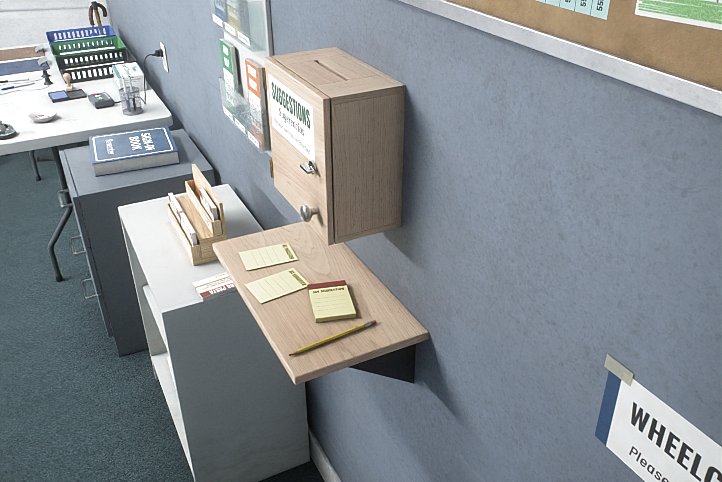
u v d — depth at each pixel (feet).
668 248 2.173
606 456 2.710
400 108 3.501
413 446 4.522
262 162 6.144
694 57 1.879
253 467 6.632
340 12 3.930
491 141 2.899
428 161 3.426
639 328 2.374
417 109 3.400
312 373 3.606
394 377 4.145
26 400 7.773
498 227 3.007
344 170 3.523
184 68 8.219
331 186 3.532
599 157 2.350
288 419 6.541
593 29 2.184
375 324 3.948
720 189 1.950
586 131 2.376
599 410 2.680
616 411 2.587
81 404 7.711
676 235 2.131
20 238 10.975
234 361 5.884
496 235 3.036
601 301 2.517
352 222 3.709
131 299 8.112
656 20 1.962
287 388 6.337
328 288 4.210
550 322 2.831
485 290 3.232
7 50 11.839
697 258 2.080
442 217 3.435
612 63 2.122
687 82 1.896
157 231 6.422
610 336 2.519
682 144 2.030
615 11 2.087
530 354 3.020
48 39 12.218
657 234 2.200
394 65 3.504
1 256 10.499
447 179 3.301
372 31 3.631
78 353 8.484
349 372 5.354
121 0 11.515
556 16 2.319
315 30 4.323
